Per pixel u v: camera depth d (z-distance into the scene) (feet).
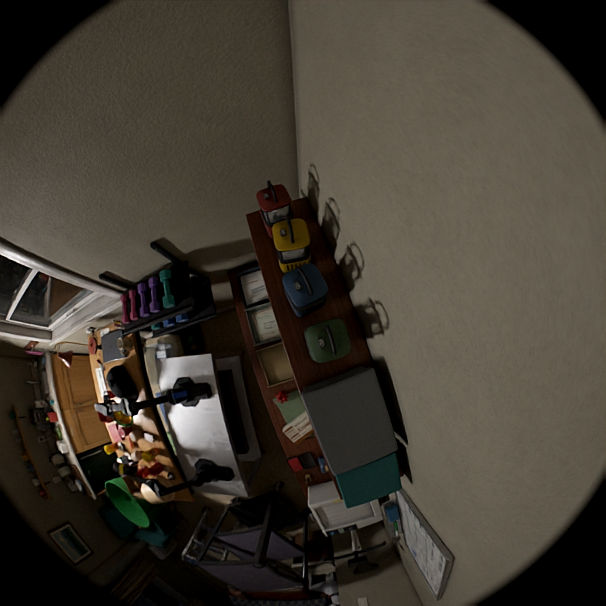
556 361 0.176
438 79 0.205
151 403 2.634
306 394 1.328
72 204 0.945
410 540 1.097
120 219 1.515
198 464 3.184
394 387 1.310
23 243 0.690
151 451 2.857
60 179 0.650
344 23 0.229
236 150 1.445
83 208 1.079
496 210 0.290
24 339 1.811
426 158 0.433
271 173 1.874
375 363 1.631
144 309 2.454
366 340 1.715
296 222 1.442
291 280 1.343
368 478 1.202
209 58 0.542
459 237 0.451
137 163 1.084
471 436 0.496
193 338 5.908
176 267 2.724
